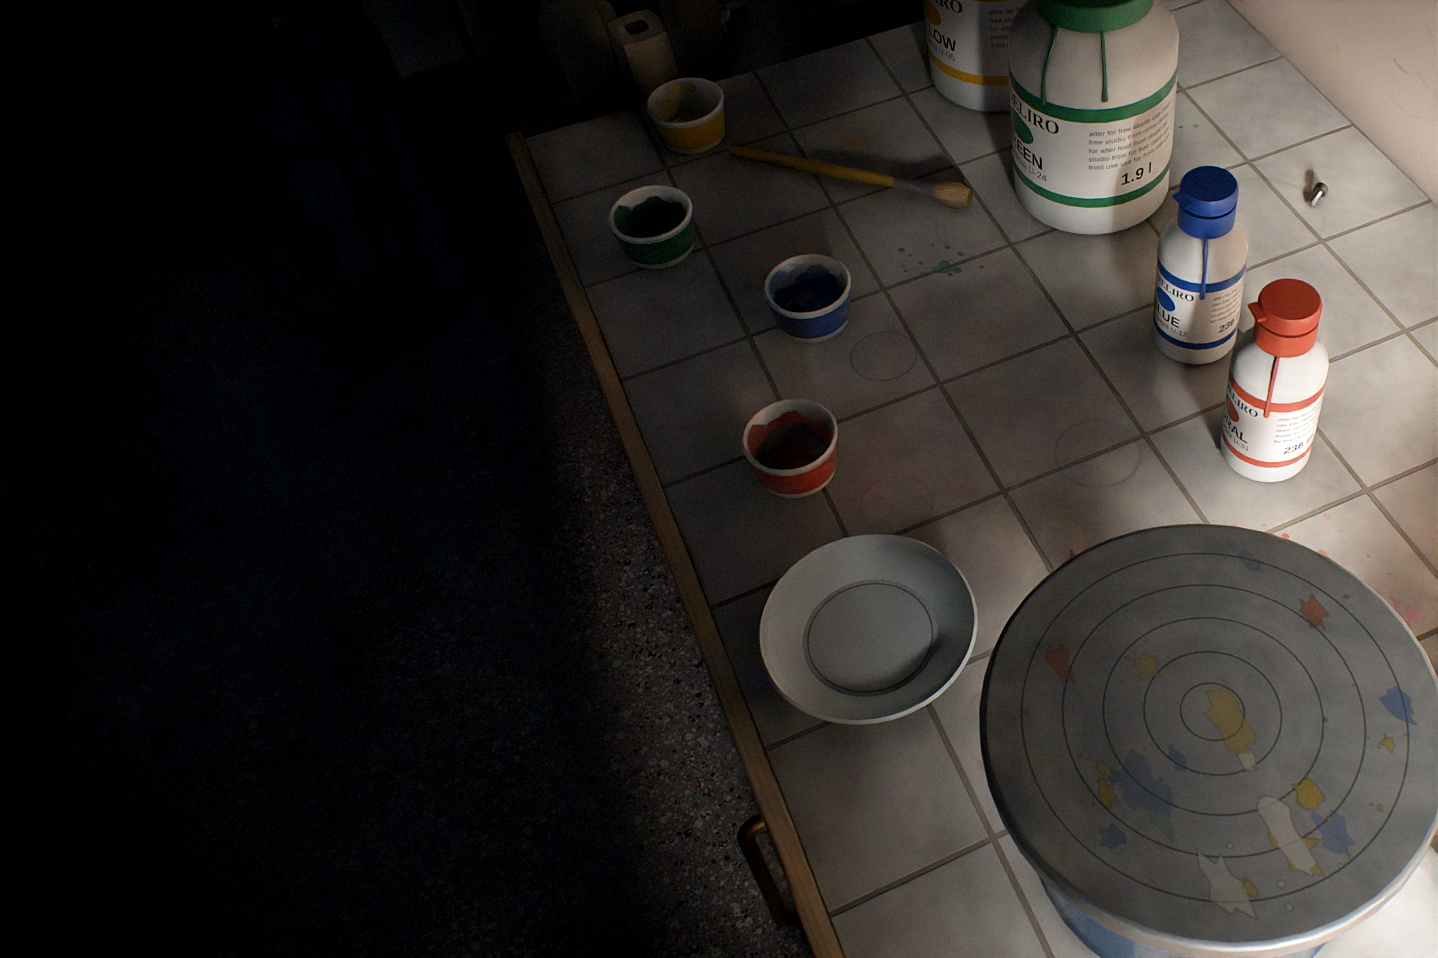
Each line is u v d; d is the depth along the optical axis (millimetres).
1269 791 590
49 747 1774
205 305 2280
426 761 1739
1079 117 913
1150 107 921
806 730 752
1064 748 606
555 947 1584
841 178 1039
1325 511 833
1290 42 1112
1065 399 898
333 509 2000
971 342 934
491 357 2183
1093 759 602
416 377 2161
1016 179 1007
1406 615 785
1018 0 1011
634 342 945
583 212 1033
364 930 1606
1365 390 894
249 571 1936
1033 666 632
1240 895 562
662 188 995
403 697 1799
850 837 712
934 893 692
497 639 1850
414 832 1680
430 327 2231
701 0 1227
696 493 859
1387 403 886
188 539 1975
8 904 1647
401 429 2094
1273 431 807
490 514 1984
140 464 2067
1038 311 950
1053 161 949
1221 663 630
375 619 1877
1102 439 875
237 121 2592
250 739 1769
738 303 966
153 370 2189
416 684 1810
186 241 2382
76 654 1861
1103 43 882
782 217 1022
